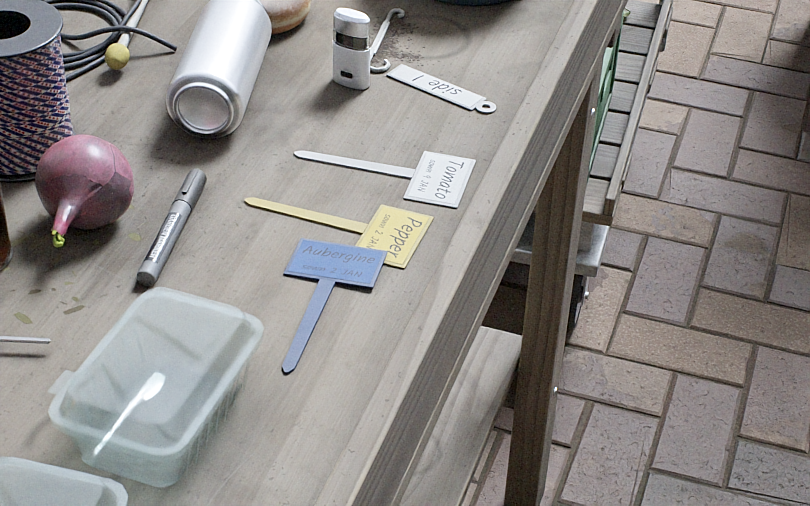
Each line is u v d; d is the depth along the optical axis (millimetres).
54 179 1094
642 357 2298
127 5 1415
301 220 1156
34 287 1082
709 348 2320
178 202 1144
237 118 1221
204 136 1236
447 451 1737
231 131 1232
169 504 921
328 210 1168
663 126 2816
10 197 1167
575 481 2088
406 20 1410
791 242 2544
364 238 1137
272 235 1140
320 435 973
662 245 2526
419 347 925
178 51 1352
